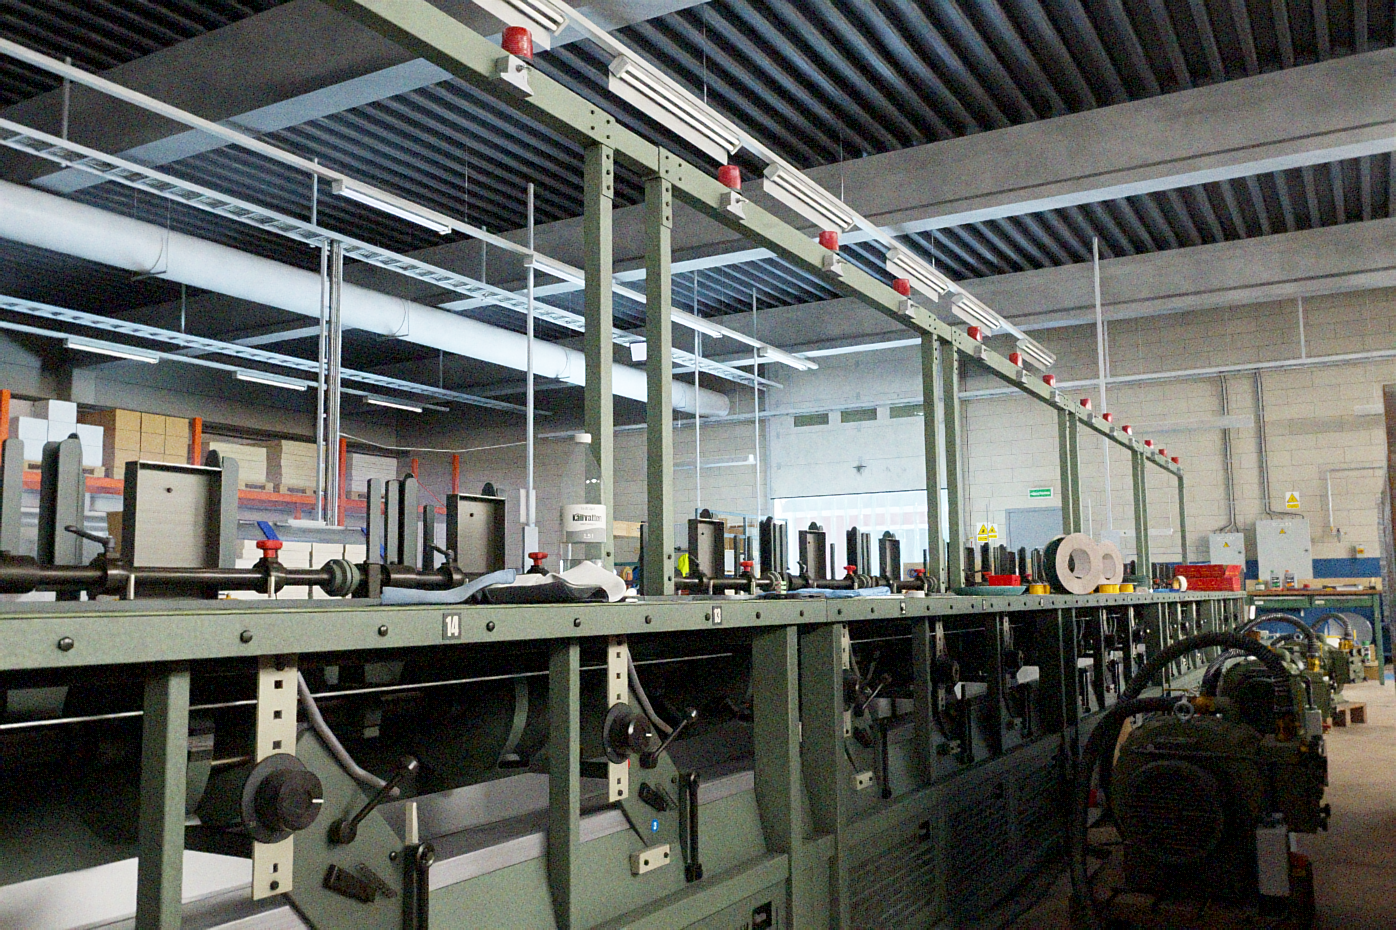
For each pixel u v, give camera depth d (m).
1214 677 6.184
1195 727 3.128
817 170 11.352
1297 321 15.359
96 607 1.492
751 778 2.269
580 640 1.957
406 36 2.084
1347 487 14.902
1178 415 15.980
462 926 1.529
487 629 1.475
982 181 10.635
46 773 1.952
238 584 1.721
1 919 1.433
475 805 2.185
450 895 1.527
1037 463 16.866
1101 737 3.372
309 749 1.334
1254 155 9.416
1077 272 14.792
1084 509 16.483
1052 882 3.685
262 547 1.764
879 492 17.934
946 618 3.605
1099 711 4.820
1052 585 5.040
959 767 3.283
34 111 9.576
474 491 22.014
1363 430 14.871
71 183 9.573
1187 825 2.900
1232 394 15.668
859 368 18.278
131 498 1.636
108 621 1.037
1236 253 13.934
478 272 13.528
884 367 18.073
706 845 2.075
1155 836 2.968
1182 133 9.811
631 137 2.695
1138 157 9.971
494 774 2.588
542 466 21.276
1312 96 9.345
